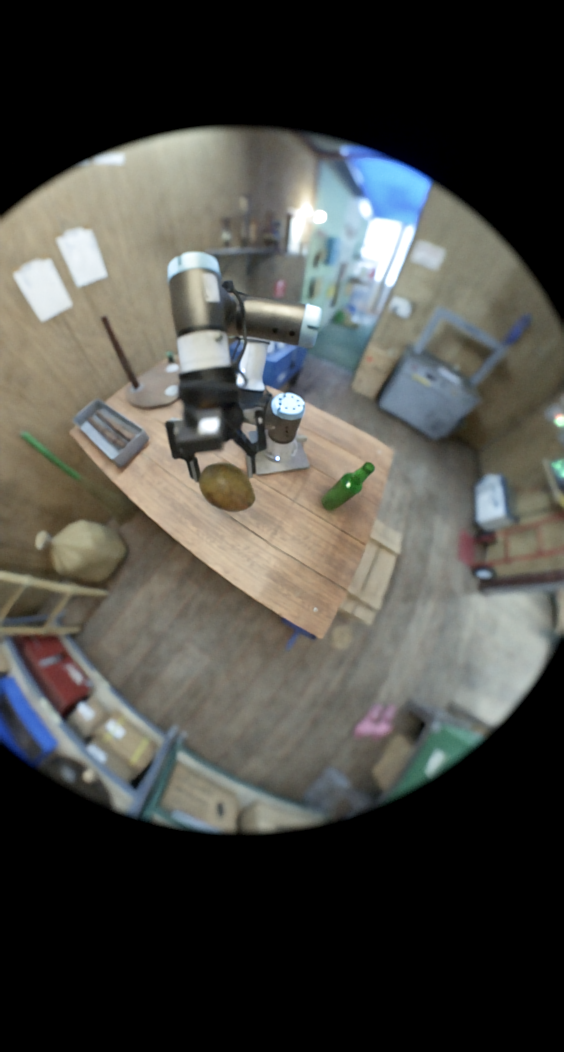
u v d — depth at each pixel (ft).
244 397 1.543
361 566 2.817
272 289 4.553
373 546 2.966
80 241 1.066
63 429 2.438
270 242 2.730
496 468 4.240
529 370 2.406
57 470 2.645
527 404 2.971
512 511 2.885
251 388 1.493
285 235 2.952
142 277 2.004
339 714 2.277
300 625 1.329
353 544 1.638
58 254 1.006
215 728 2.242
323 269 5.968
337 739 1.972
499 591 2.532
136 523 4.356
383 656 2.801
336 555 1.598
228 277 3.190
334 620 3.309
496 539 3.350
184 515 1.796
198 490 1.919
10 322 1.081
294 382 6.660
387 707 2.178
